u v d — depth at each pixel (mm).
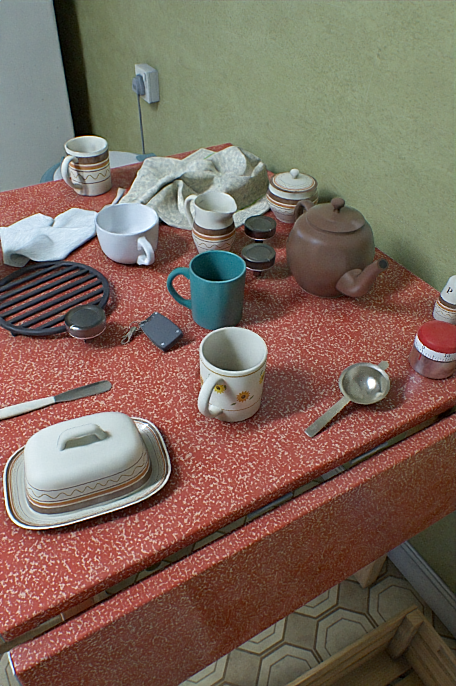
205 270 841
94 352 791
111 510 591
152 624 606
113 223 975
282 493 648
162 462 640
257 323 847
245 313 864
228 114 1364
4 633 518
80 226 1036
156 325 809
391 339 827
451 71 803
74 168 1091
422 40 828
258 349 695
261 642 1215
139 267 948
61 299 851
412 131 898
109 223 969
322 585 844
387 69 901
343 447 678
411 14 830
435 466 784
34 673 532
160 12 1495
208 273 847
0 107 2005
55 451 586
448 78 811
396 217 989
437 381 765
